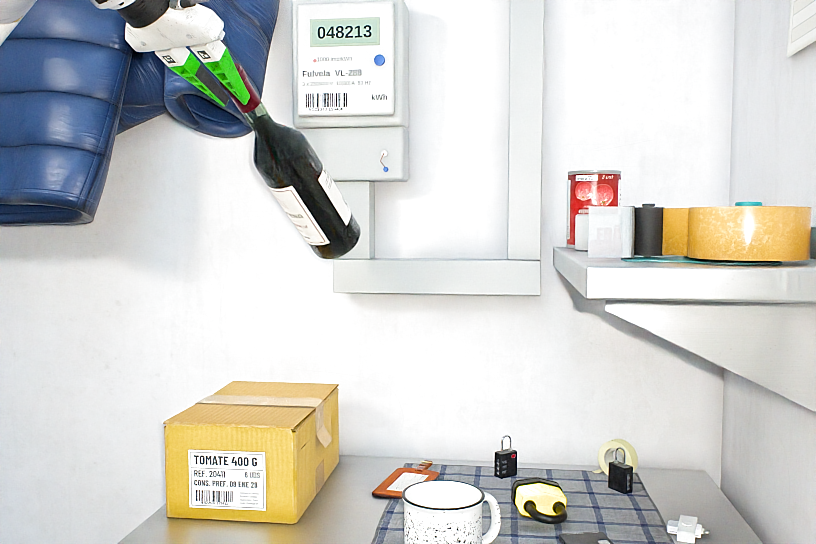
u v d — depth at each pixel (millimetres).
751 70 1054
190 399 1288
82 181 1085
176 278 1276
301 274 1248
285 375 1263
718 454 1182
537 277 1141
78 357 1309
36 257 1306
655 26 1150
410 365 1235
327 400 1122
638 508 1013
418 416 1239
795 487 879
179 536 924
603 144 1172
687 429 1186
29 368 1322
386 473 1154
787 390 758
